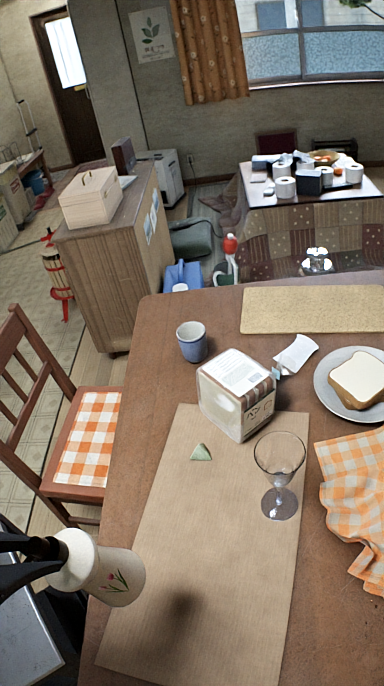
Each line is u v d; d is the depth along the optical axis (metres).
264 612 0.546
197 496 0.715
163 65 2.910
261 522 0.658
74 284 1.739
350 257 2.325
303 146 3.334
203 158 3.458
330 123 3.172
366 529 0.583
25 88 4.134
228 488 0.717
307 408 0.819
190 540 0.655
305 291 1.090
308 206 2.211
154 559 0.639
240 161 3.464
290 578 0.578
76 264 1.669
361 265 2.278
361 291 1.052
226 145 3.368
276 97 3.056
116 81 3.013
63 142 4.615
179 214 3.199
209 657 0.509
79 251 1.626
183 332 0.963
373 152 3.312
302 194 2.265
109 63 2.909
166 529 0.677
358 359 0.826
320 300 1.052
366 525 0.603
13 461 1.019
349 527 0.621
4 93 3.972
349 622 0.512
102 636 0.555
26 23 3.617
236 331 1.027
